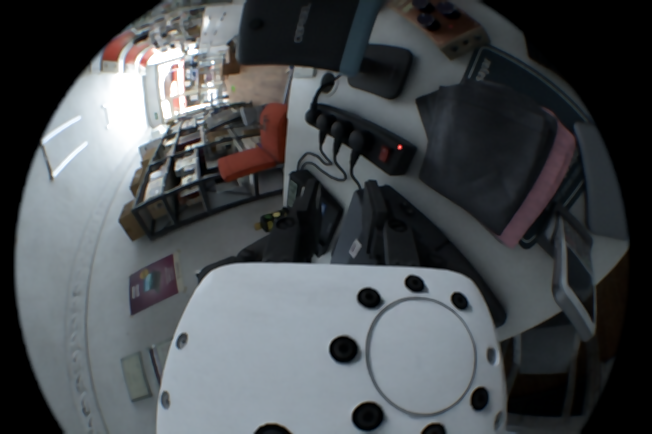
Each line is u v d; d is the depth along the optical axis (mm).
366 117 245
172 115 3717
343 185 380
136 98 1701
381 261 87
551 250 87
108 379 522
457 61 78
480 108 88
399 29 89
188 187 1176
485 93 72
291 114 418
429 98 140
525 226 105
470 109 98
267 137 1199
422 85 140
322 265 53
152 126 3404
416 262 60
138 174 1130
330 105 285
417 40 89
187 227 1435
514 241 122
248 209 1680
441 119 140
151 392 654
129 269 1063
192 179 1270
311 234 93
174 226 1345
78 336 492
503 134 84
